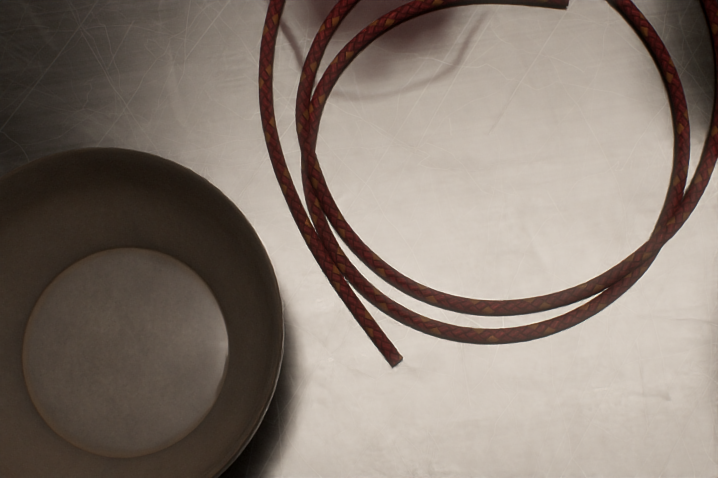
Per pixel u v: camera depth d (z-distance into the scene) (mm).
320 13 422
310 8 423
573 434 396
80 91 418
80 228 394
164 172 369
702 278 405
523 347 401
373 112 416
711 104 415
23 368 397
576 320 398
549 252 407
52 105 418
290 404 398
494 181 411
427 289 401
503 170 412
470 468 394
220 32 422
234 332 394
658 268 405
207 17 423
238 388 384
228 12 423
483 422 397
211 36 422
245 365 385
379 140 414
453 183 411
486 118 415
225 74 419
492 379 399
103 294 402
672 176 411
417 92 417
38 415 393
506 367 400
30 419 389
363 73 419
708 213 409
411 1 419
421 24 421
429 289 401
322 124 415
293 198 406
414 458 395
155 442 393
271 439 396
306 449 396
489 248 407
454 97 417
